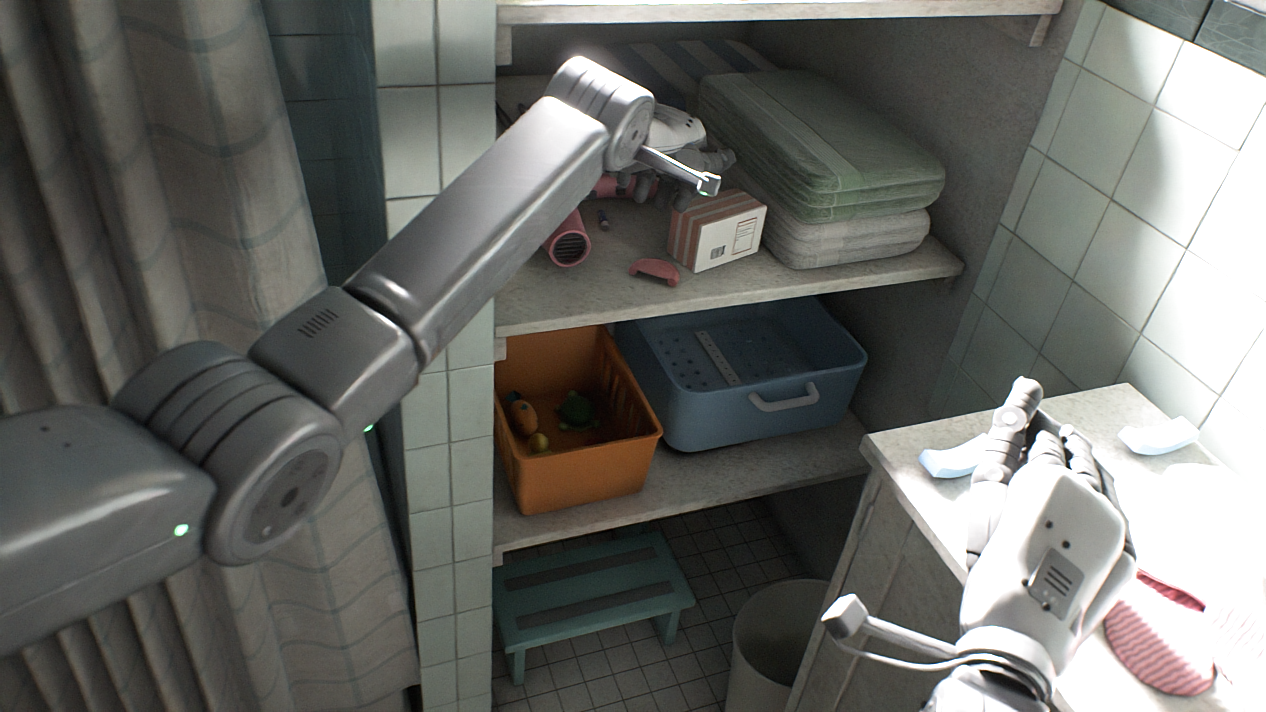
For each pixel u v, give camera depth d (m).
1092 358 1.089
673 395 1.375
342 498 1.075
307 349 0.612
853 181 1.146
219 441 0.533
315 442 0.568
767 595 1.460
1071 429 0.731
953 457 0.867
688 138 0.962
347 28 0.995
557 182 0.741
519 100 1.557
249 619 1.069
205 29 0.714
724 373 1.573
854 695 1.027
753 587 1.794
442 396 1.042
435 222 0.700
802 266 1.204
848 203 1.166
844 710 1.053
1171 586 0.768
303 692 1.291
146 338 0.857
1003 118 1.177
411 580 1.257
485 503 1.174
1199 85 0.916
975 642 0.617
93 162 0.765
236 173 0.789
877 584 0.940
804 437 1.523
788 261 1.208
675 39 1.717
